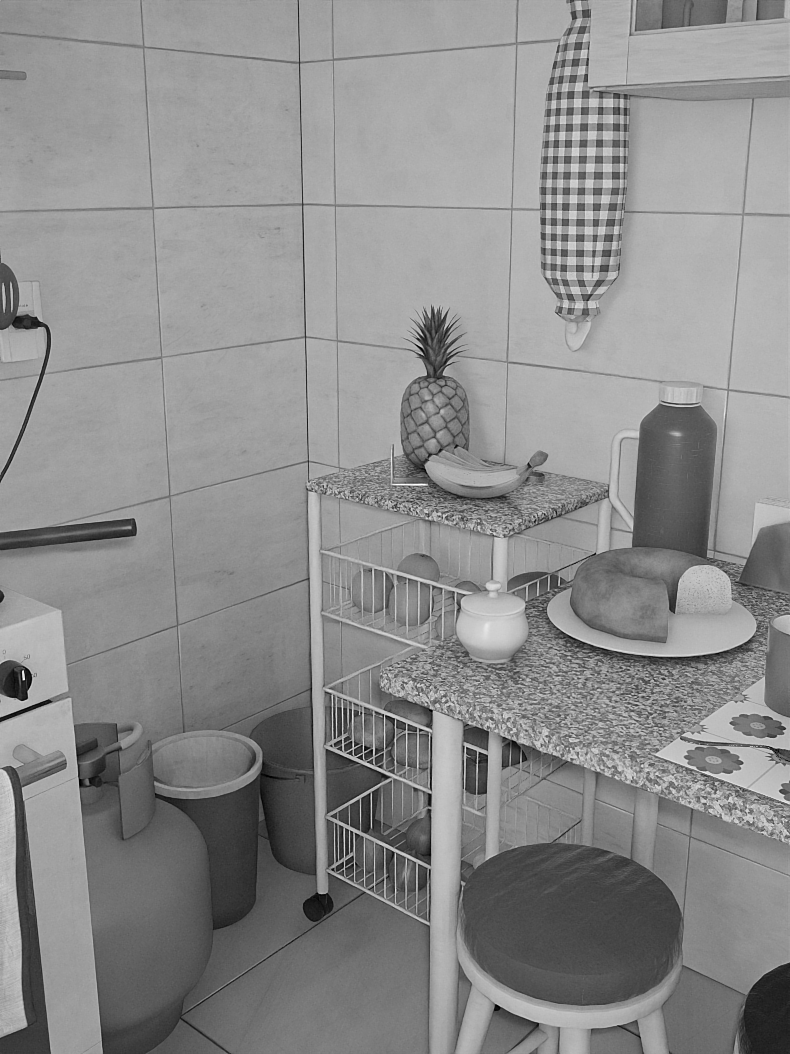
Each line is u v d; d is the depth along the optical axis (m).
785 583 1.604
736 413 1.702
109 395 1.937
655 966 1.313
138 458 2.008
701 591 1.489
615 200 1.662
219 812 2.002
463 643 1.375
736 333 1.675
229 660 2.272
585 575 1.468
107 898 1.650
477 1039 1.458
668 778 1.121
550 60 1.777
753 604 1.567
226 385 2.130
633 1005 1.307
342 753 1.974
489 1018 1.454
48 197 1.782
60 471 1.892
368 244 2.102
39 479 1.865
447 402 1.882
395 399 2.142
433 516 1.705
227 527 2.200
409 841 2.104
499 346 1.959
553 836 2.121
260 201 2.108
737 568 1.711
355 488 1.822
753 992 1.257
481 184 1.912
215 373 2.105
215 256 2.053
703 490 1.638
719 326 1.690
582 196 1.660
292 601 2.378
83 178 1.822
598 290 1.719
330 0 2.036
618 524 1.880
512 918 1.377
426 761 1.893
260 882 2.225
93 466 1.940
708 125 1.635
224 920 2.083
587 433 1.881
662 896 1.420
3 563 1.844
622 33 1.376
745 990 1.916
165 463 2.056
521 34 1.800
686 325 1.724
